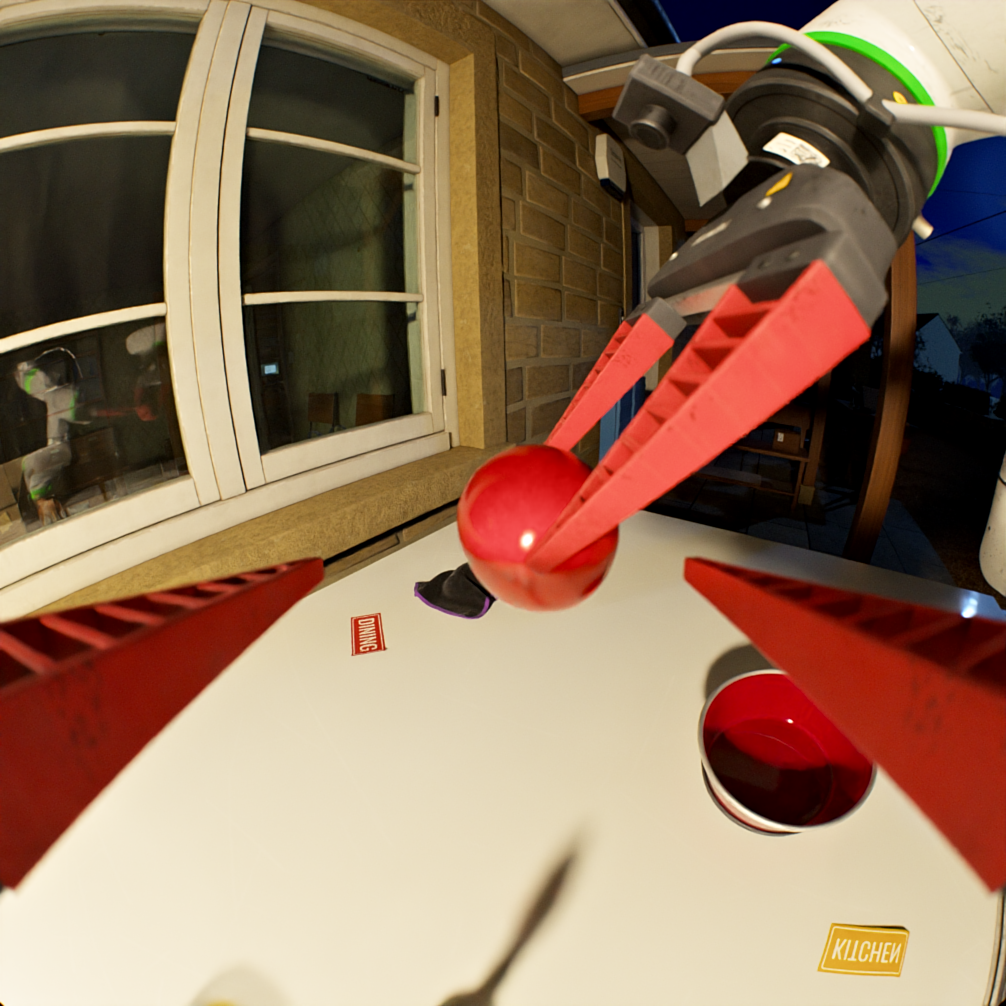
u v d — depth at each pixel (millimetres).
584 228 1393
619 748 374
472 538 138
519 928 200
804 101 72
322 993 124
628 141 1521
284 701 430
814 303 60
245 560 607
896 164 63
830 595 61
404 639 560
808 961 106
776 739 339
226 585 68
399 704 444
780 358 69
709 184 114
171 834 223
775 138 90
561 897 225
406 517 909
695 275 135
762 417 77
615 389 184
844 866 175
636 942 176
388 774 349
